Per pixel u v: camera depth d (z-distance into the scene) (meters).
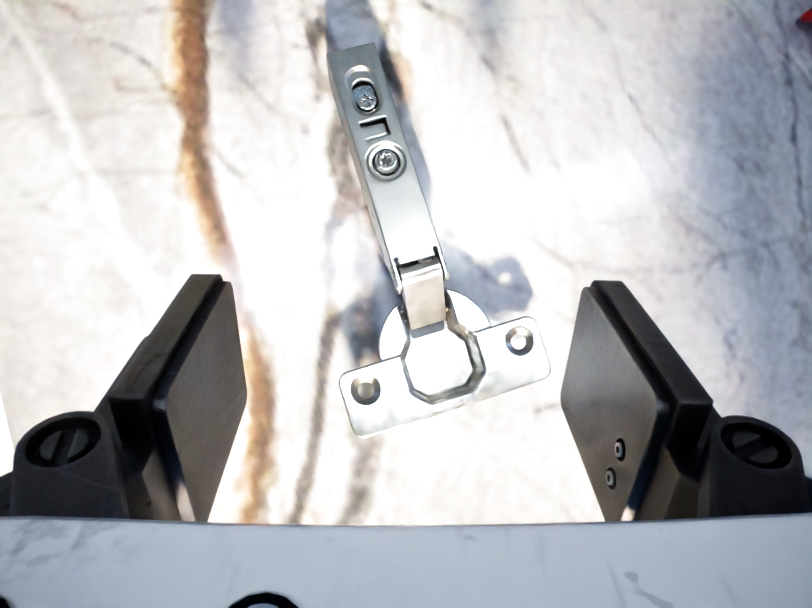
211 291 0.100
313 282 0.175
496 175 0.182
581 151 0.186
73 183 0.167
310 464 0.173
